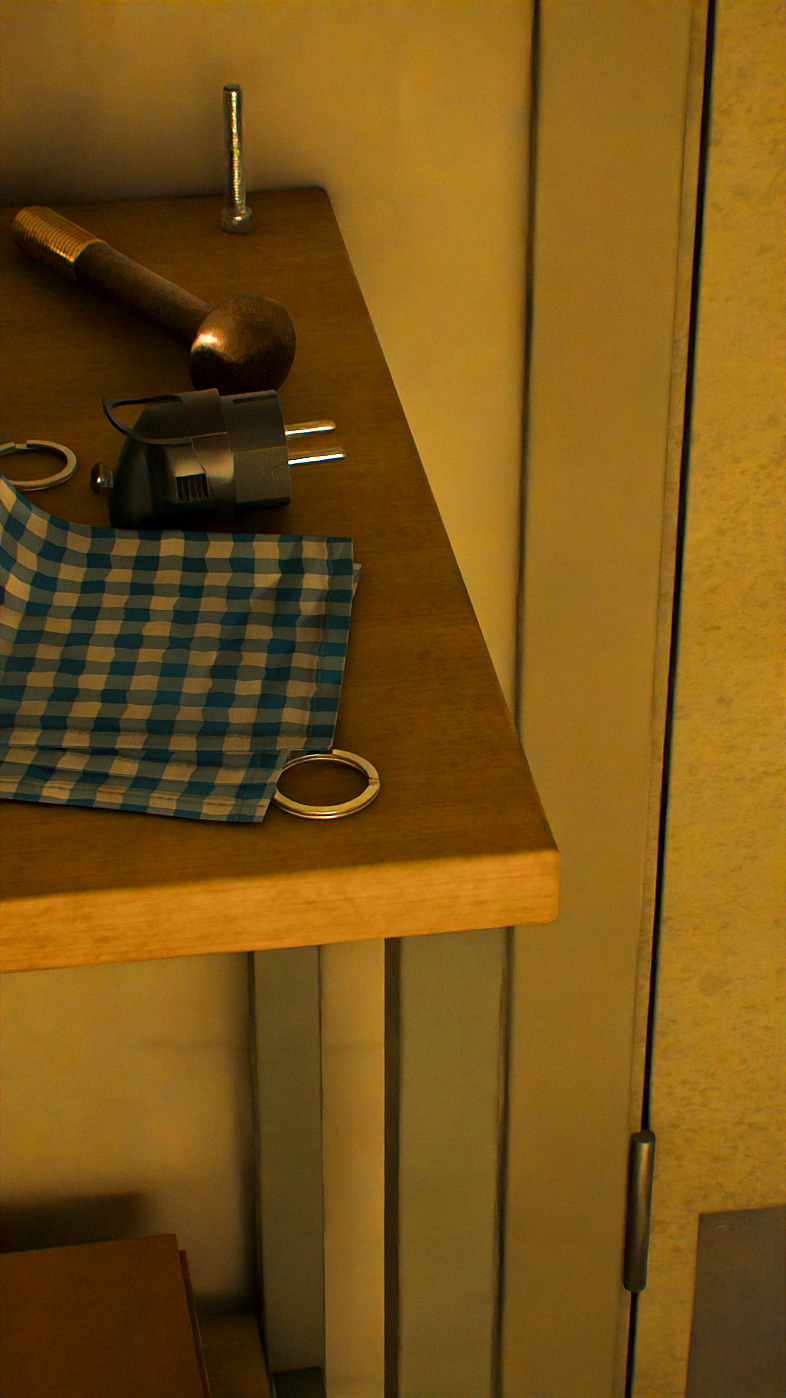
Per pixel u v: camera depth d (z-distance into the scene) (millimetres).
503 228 1228
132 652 900
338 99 1187
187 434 948
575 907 1404
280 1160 1416
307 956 1354
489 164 1212
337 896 820
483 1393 952
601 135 1199
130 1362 1350
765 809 1408
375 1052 1449
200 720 870
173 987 1408
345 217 1214
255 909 817
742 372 1282
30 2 1146
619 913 1410
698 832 1409
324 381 1059
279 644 904
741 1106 1505
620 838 1387
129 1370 1346
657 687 1359
